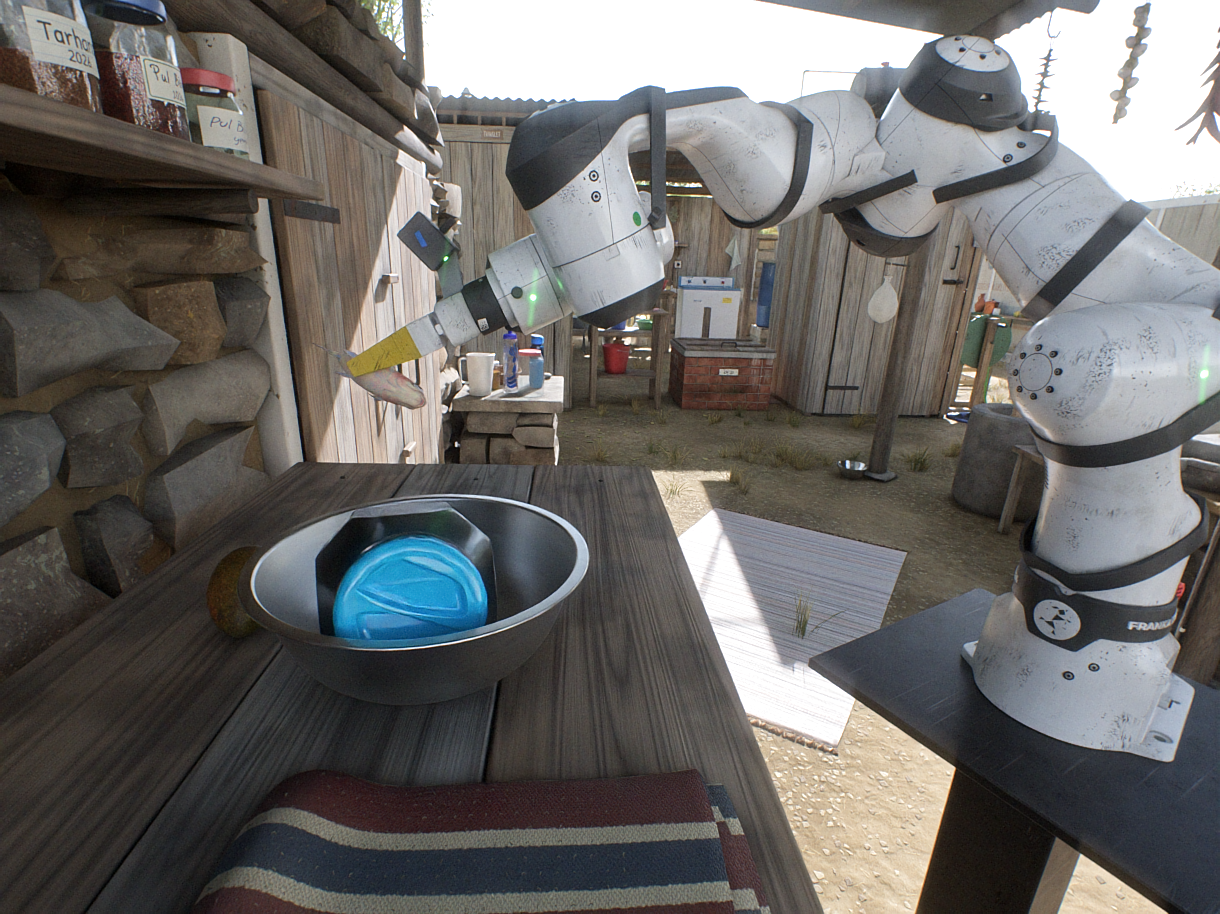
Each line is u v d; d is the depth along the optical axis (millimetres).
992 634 653
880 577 2546
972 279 4932
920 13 3148
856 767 1580
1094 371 468
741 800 458
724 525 3004
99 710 530
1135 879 453
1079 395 478
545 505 992
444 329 584
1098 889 1290
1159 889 444
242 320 1085
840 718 1744
